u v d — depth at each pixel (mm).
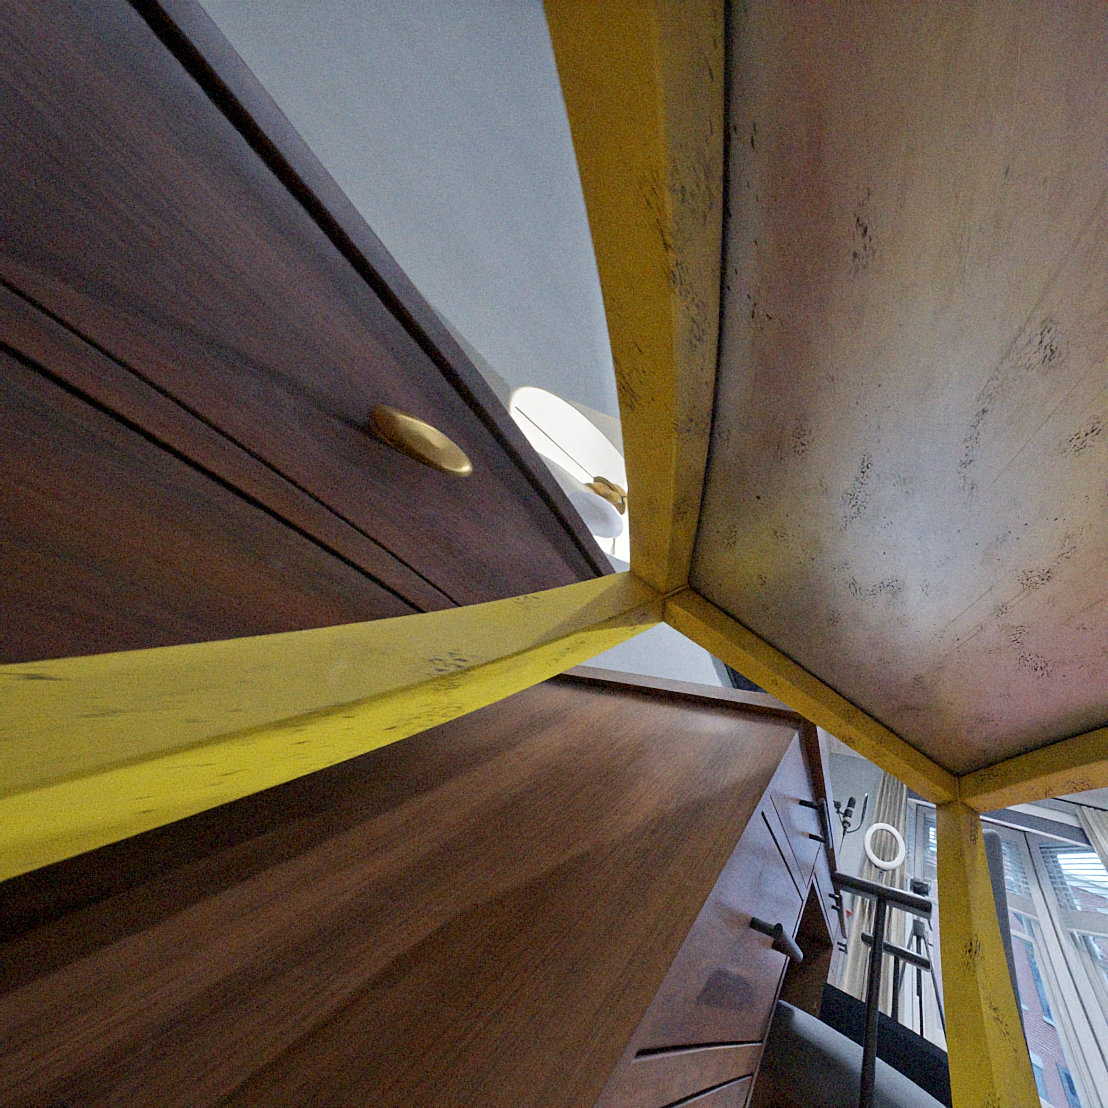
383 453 278
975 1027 211
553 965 207
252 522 246
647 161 131
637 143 130
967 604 219
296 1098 193
